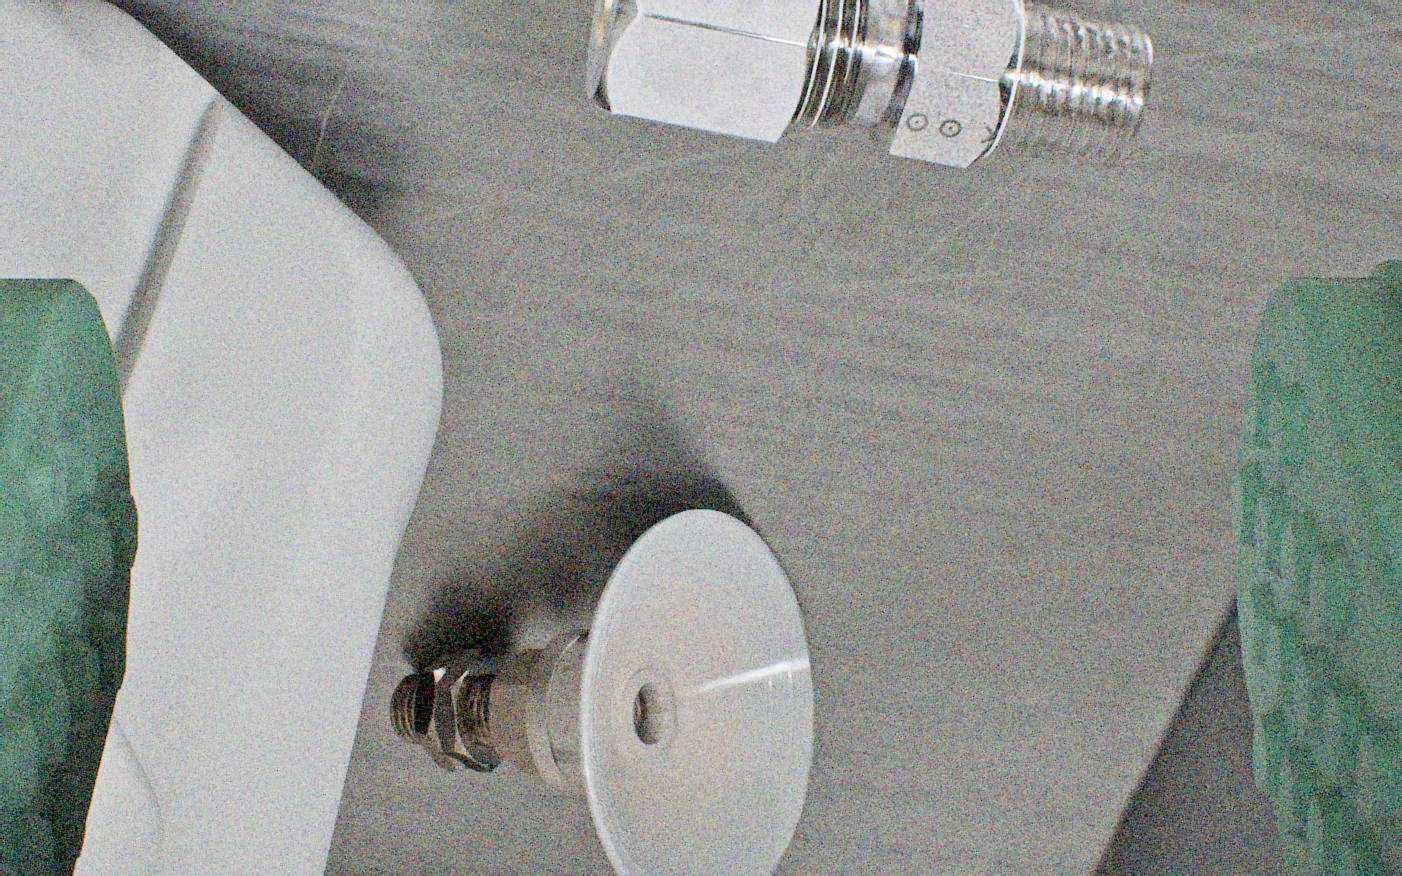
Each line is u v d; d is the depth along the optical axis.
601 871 0.362
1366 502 0.088
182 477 0.231
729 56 0.257
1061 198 0.292
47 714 0.093
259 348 0.248
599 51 0.264
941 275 0.299
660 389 0.309
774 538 0.323
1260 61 0.281
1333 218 0.294
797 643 0.329
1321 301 0.097
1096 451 0.315
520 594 0.329
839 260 0.297
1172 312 0.302
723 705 0.325
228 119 0.264
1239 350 0.306
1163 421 0.312
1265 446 0.102
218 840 0.213
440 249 0.296
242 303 0.250
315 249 0.263
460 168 0.289
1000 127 0.265
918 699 0.341
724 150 0.288
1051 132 0.267
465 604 0.330
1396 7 0.277
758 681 0.327
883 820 0.356
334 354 0.256
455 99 0.283
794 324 0.303
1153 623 0.333
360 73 0.281
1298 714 0.094
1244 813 0.573
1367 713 0.087
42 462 0.093
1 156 0.235
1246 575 0.107
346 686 0.238
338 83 0.282
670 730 0.320
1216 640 0.336
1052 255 0.297
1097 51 0.266
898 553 0.325
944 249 0.296
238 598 0.229
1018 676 0.339
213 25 0.277
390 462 0.258
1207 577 0.328
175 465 0.231
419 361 0.269
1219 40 0.279
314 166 0.288
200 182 0.254
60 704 0.094
